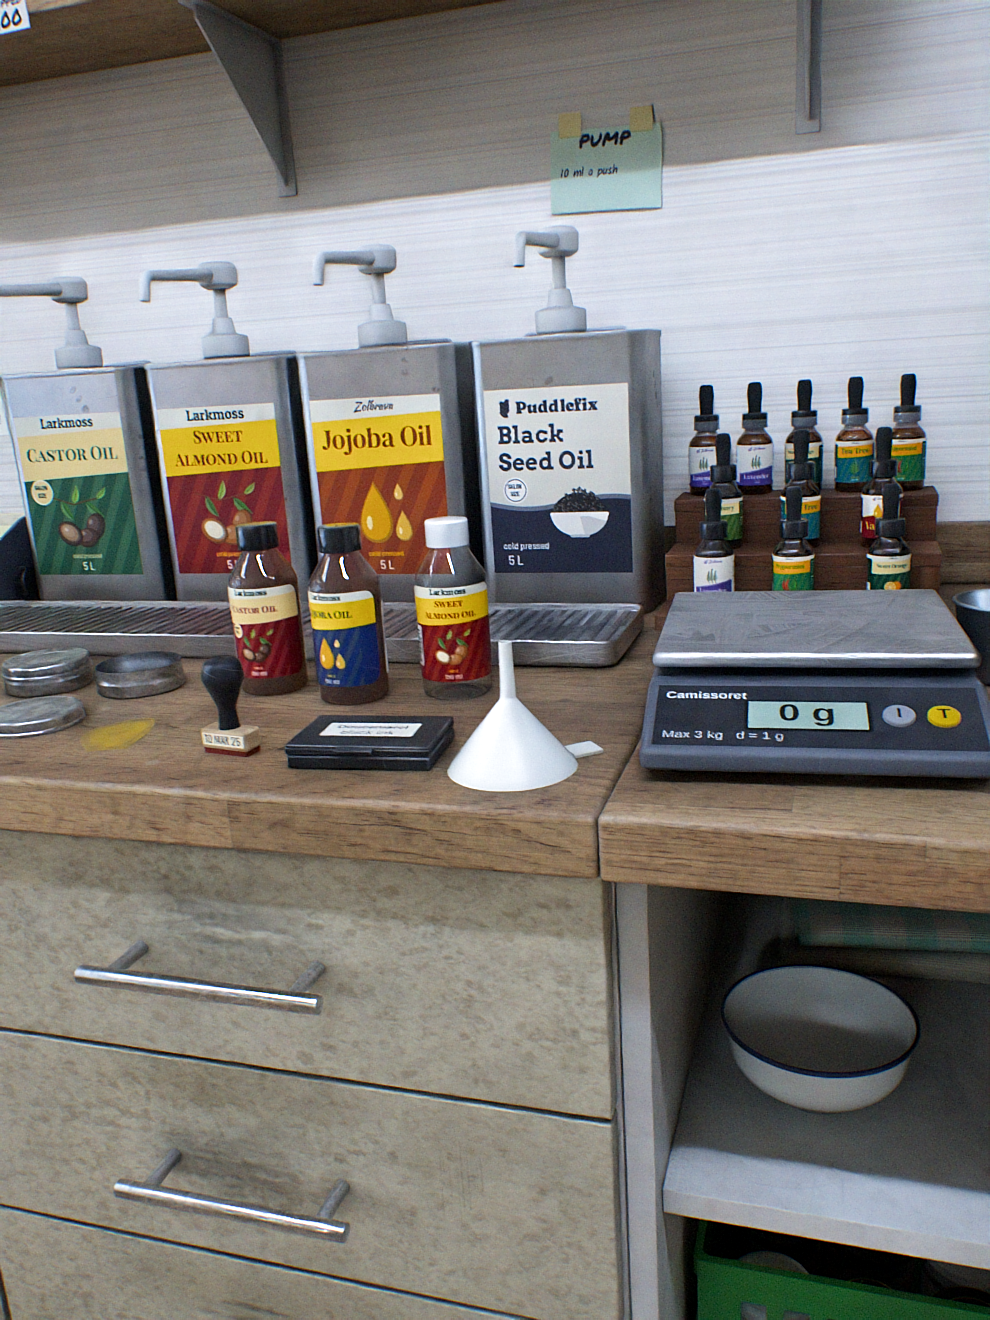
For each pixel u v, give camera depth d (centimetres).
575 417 98.2
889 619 70.2
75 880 72.0
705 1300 79.7
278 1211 69.3
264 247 119.2
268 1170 73.7
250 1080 72.1
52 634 99.2
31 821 69.0
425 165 111.6
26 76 119.6
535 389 98.6
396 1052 67.8
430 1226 70.7
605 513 99.8
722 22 100.2
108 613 107.8
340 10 104.6
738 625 71.1
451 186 111.4
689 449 104.7
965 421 102.9
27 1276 84.4
